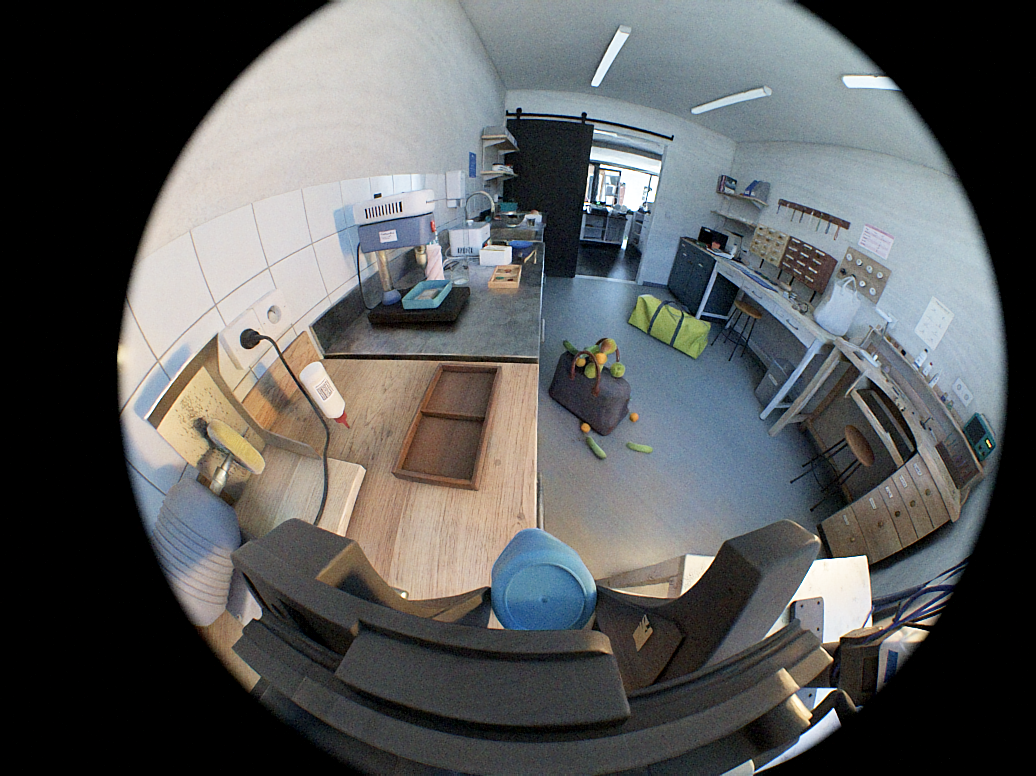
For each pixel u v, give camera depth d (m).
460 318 0.629
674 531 1.063
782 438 1.546
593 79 1.273
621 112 1.832
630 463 1.356
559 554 0.101
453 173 1.023
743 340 2.523
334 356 0.487
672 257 3.175
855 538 0.630
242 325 0.207
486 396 0.432
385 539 0.236
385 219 0.431
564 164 2.283
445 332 0.577
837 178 0.866
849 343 0.969
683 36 0.448
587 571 0.098
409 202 0.415
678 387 1.876
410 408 0.399
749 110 1.025
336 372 0.436
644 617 0.051
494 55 0.871
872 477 0.852
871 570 0.465
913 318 0.568
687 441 1.495
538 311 0.686
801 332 1.278
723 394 1.869
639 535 1.050
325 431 0.328
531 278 0.873
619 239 5.357
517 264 0.987
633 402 1.713
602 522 1.096
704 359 2.218
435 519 0.272
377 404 0.393
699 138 1.958
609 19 0.441
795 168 1.260
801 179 1.249
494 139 1.452
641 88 1.327
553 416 1.560
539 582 0.090
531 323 0.635
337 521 0.215
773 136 1.262
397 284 0.795
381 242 0.469
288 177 0.220
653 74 1.015
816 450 1.448
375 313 0.567
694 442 1.491
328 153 0.297
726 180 2.156
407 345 0.528
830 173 0.911
